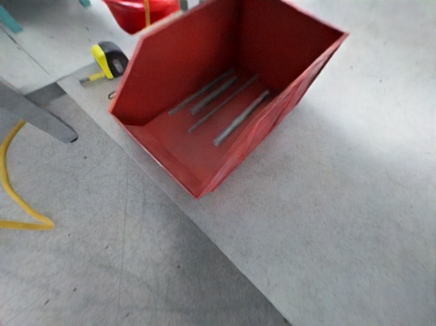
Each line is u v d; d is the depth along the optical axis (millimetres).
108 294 431
